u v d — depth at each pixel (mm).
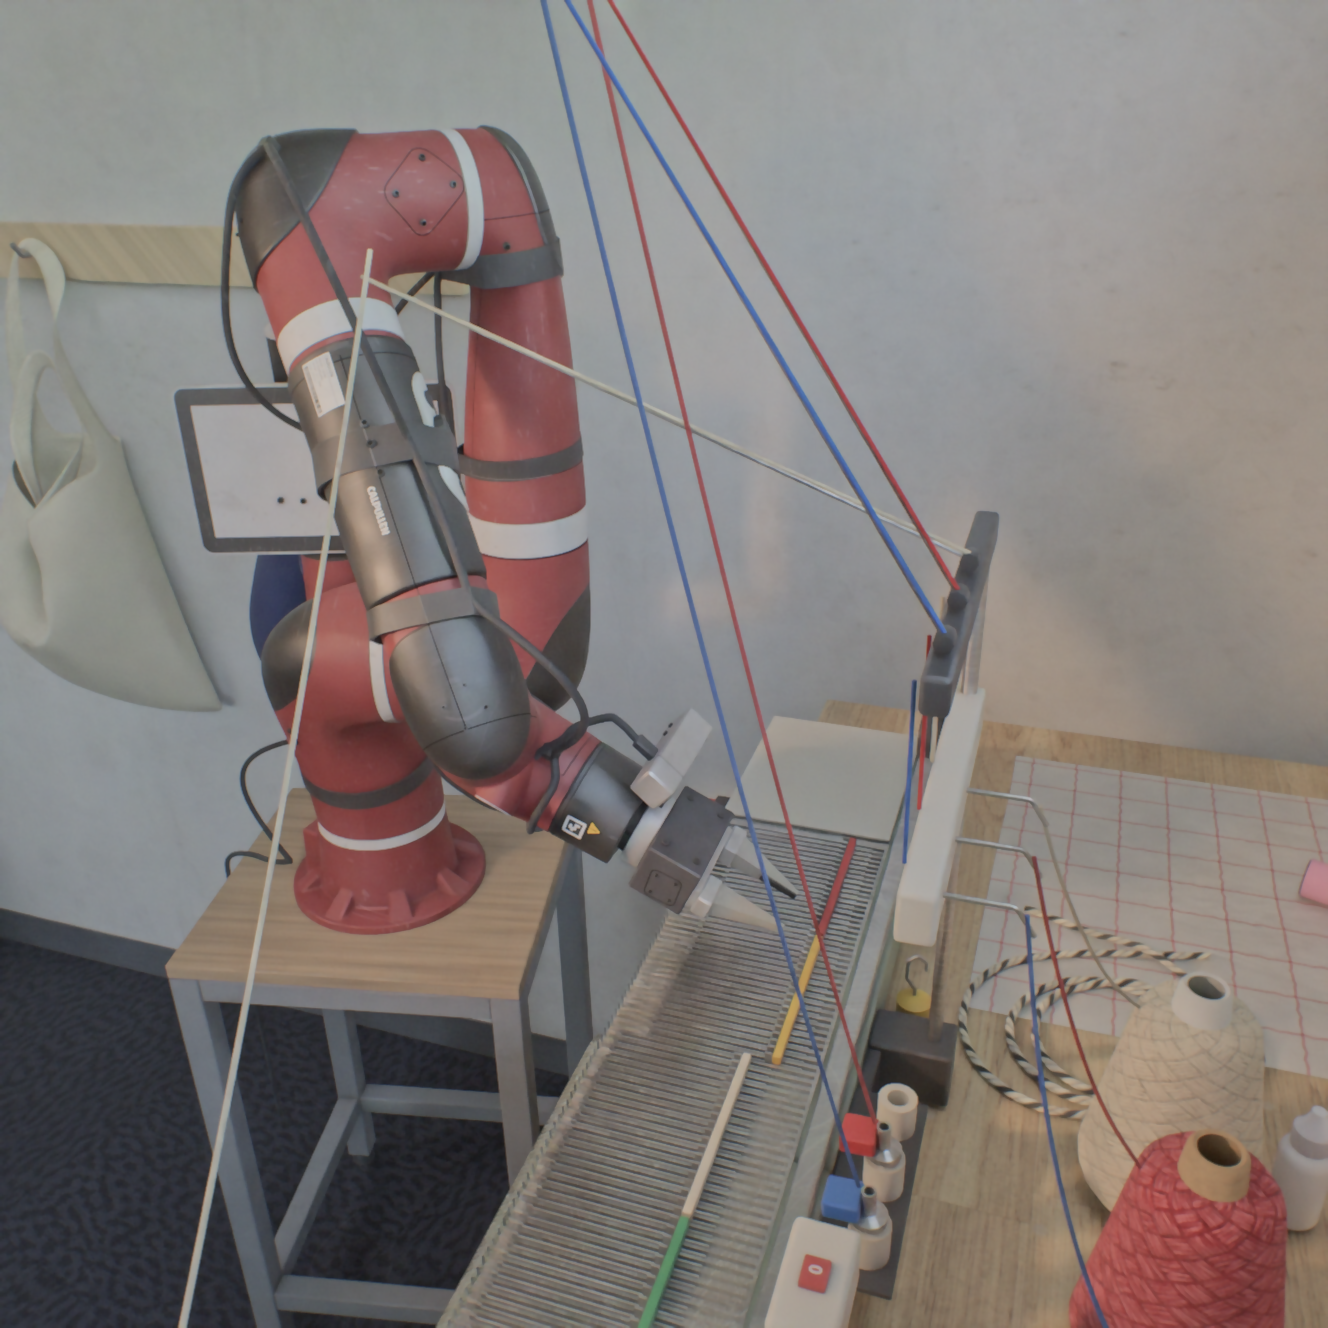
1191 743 1388
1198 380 1225
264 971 1239
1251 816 1215
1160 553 1309
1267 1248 624
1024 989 1000
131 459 1711
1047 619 1381
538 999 1907
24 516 1637
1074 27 1132
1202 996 772
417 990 1225
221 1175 1382
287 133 891
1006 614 1394
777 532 1442
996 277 1245
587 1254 724
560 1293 702
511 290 979
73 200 1561
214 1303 1608
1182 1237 629
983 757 1328
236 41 1400
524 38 1296
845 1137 696
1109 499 1303
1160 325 1215
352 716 1141
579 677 1154
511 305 985
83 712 1964
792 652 1504
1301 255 1151
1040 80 1159
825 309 1314
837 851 1080
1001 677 1429
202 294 1559
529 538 1062
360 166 888
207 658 1826
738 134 1267
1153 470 1276
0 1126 1885
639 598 1541
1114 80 1139
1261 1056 742
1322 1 1065
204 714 1878
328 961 1251
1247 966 1019
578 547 1097
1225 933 1057
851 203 1260
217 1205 1746
